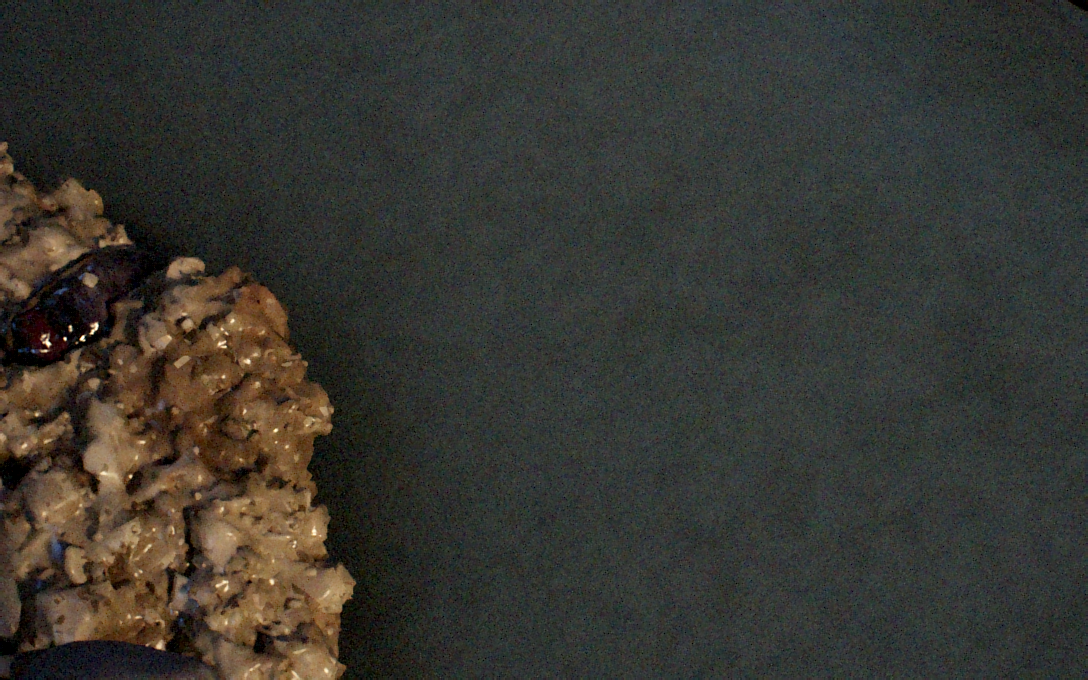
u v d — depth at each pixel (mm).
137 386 191
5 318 197
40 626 183
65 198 203
